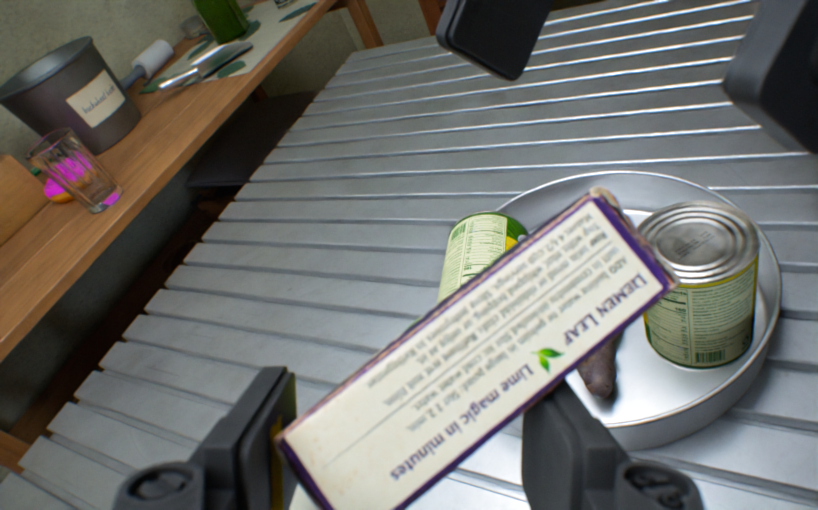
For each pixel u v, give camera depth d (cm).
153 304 74.1
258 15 132.0
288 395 11.8
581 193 52.4
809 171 47.2
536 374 10.5
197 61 114.1
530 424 11.9
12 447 70.6
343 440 10.1
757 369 36.2
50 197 92.7
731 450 34.9
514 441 40.9
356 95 95.9
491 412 10.4
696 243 34.8
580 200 11.3
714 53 63.8
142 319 72.6
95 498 53.6
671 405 38.1
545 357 10.6
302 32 113.0
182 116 102.2
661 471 8.5
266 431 10.0
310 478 10.0
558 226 11.1
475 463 40.9
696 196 45.3
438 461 10.2
